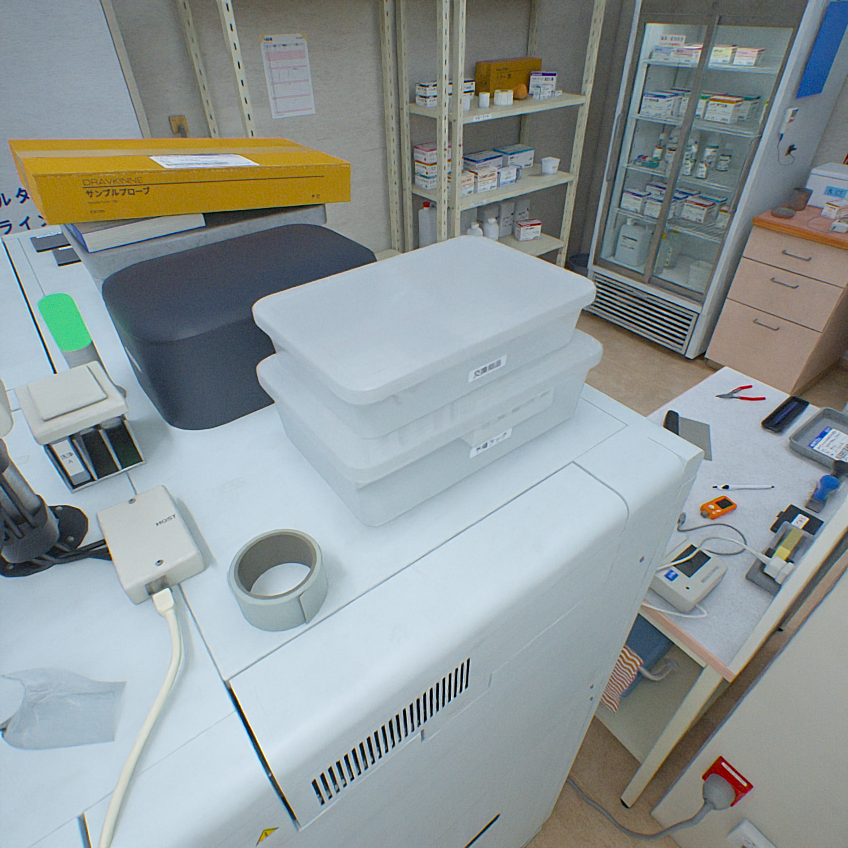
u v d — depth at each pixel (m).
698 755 1.160
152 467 0.554
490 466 0.548
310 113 2.426
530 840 1.341
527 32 2.903
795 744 0.932
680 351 3.063
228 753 0.346
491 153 3.005
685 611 0.986
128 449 0.571
